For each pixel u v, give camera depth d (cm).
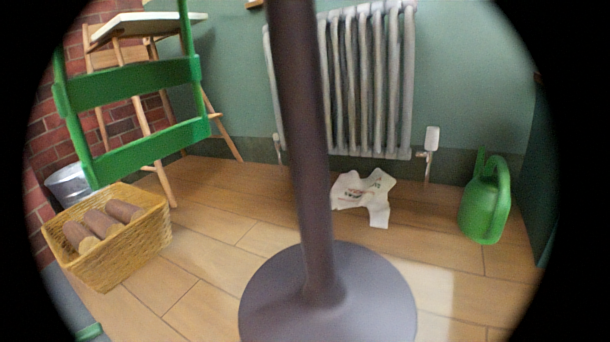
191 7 108.5
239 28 101.9
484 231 58.8
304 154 33.6
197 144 158.1
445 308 47.6
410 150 82.2
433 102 78.7
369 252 64.5
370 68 79.2
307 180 35.6
